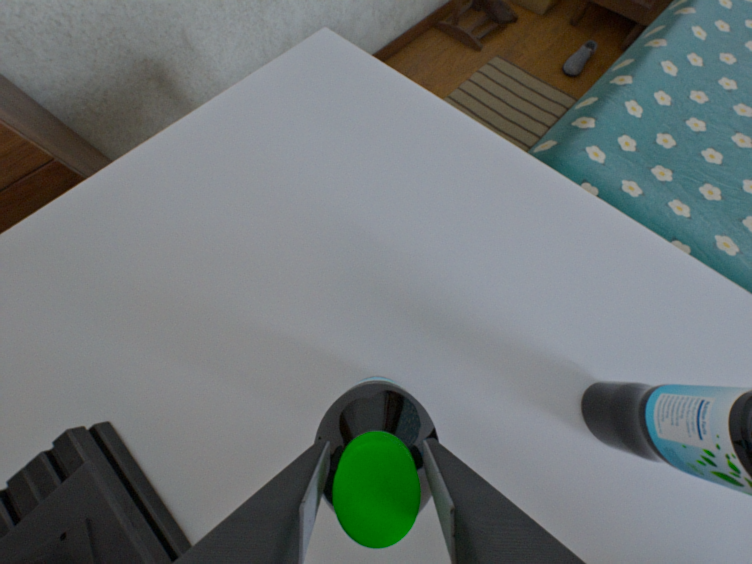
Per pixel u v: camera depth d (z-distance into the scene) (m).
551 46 1.553
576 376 0.287
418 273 0.326
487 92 1.423
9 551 0.203
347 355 0.294
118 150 0.897
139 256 0.333
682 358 0.293
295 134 0.398
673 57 0.670
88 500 0.213
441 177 0.373
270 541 0.060
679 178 0.562
